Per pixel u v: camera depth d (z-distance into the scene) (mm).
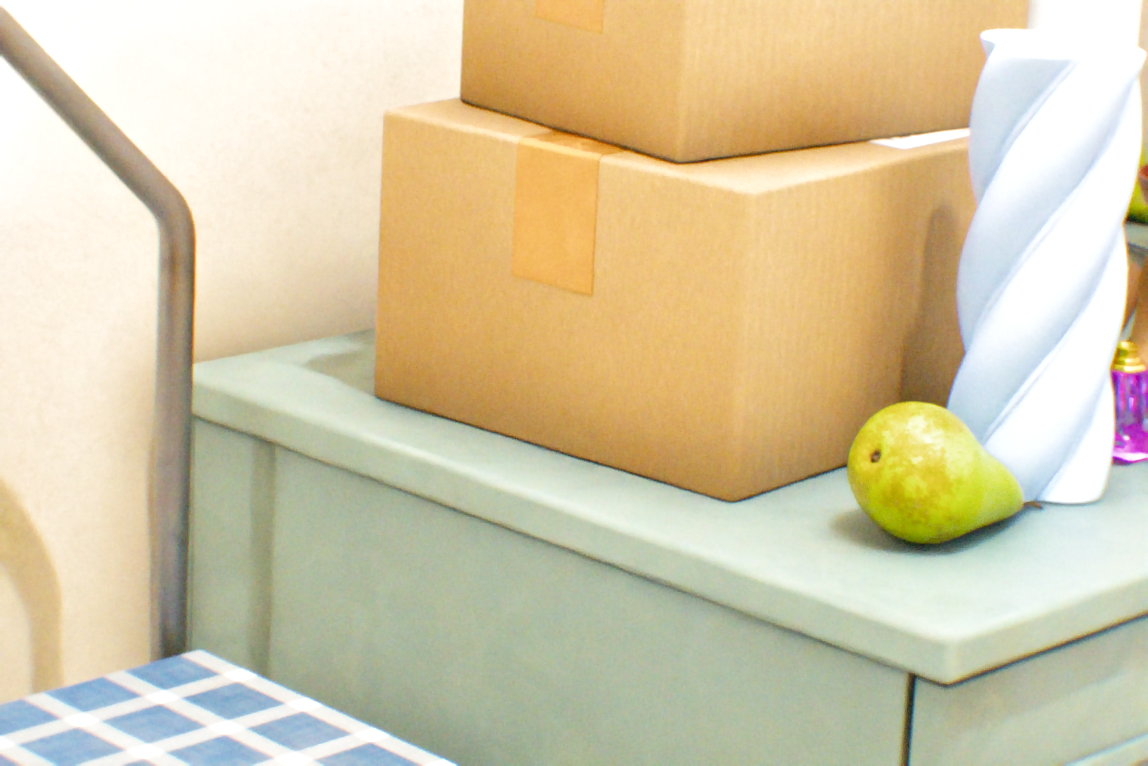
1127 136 1448
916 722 1338
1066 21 1451
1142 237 2013
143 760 1411
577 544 1443
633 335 1475
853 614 1336
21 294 1578
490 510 1479
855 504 1464
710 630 1408
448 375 1554
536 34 1523
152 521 1669
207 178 1645
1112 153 1444
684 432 1465
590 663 1464
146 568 1673
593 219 1478
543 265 1503
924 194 1519
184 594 1545
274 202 1681
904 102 1540
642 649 1439
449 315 1547
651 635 1434
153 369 1647
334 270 1721
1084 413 1465
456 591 1519
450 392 1555
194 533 1650
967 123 1571
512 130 1517
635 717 1449
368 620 1566
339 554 1574
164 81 1612
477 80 1562
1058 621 1354
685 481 1470
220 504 1632
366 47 1703
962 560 1395
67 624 1643
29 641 1628
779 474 1477
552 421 1516
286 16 1659
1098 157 1442
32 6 1546
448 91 1751
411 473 1513
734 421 1446
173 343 1506
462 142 1523
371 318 1747
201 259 1654
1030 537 1430
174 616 1543
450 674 1531
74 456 1623
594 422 1499
